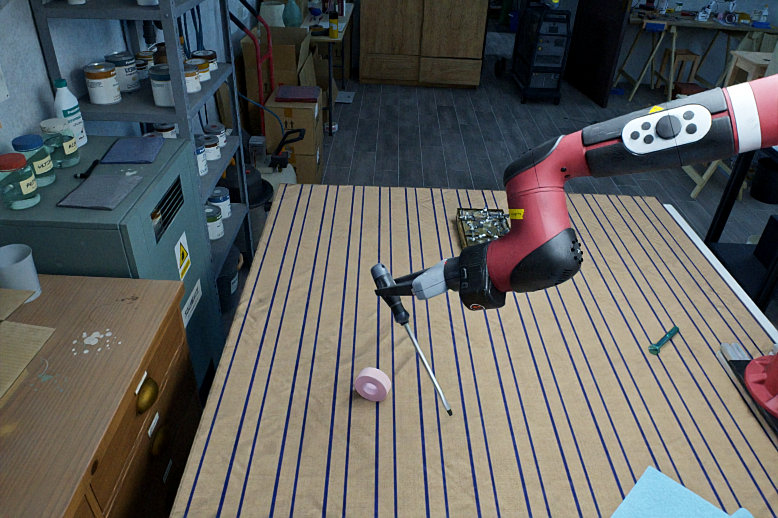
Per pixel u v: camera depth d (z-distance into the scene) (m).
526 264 0.817
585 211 1.843
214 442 1.045
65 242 1.421
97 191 1.505
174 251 1.729
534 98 5.621
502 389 1.185
